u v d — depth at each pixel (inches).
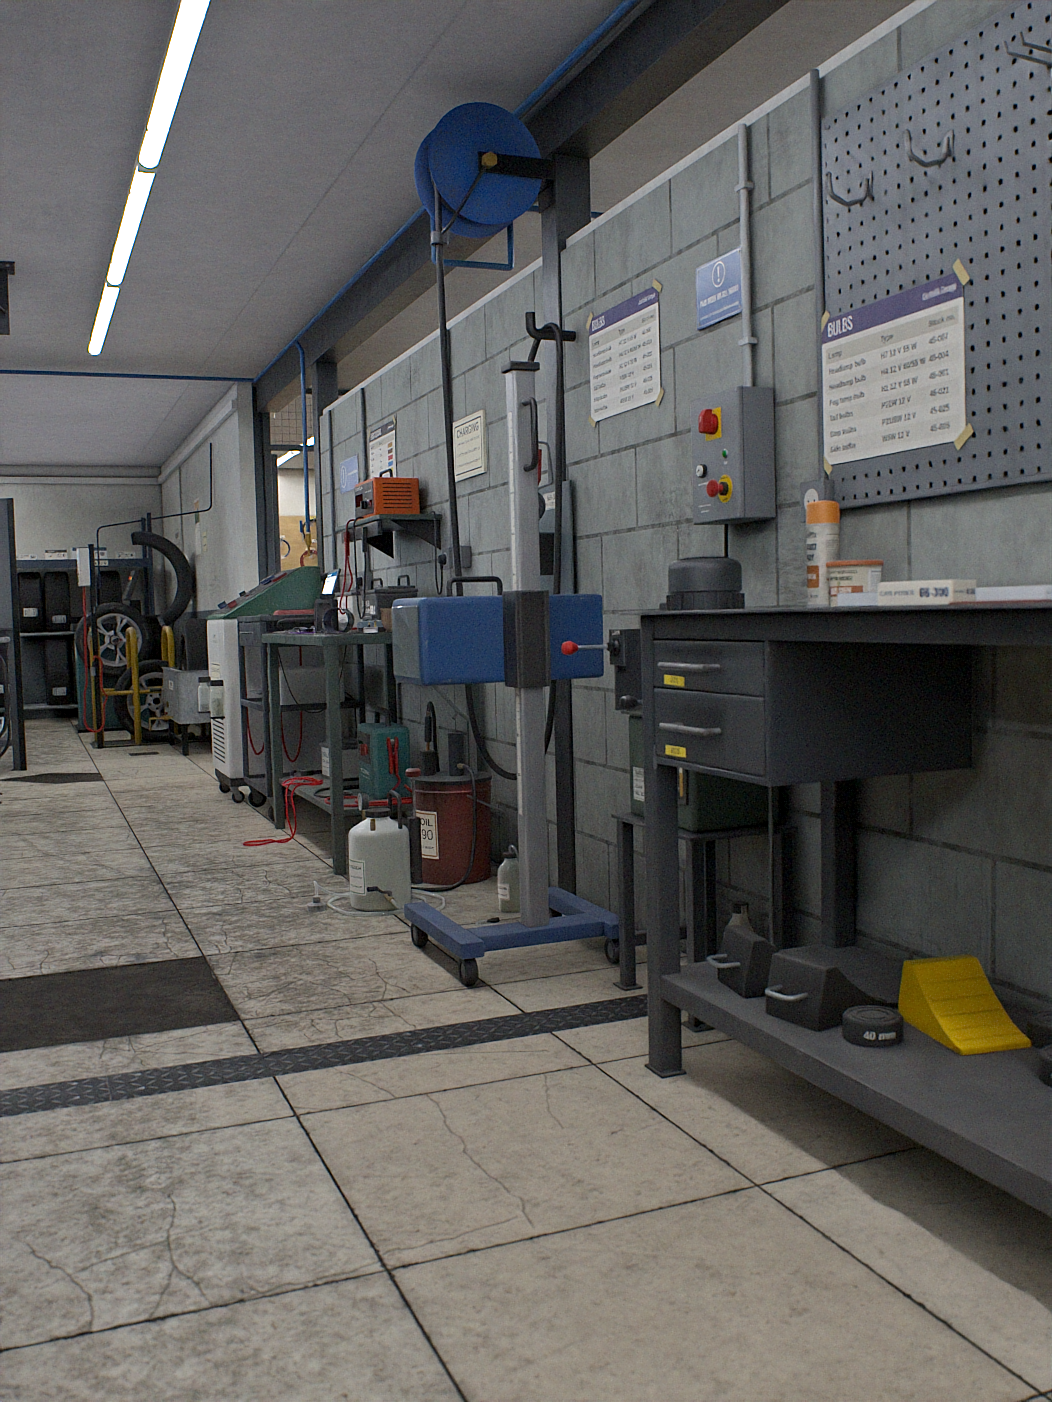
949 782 90.75
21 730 308.77
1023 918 84.44
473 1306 63.56
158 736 373.32
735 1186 76.27
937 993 79.77
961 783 89.58
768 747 79.23
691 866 104.76
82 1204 75.70
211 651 254.41
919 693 83.38
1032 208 79.32
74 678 464.05
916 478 91.35
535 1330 61.21
